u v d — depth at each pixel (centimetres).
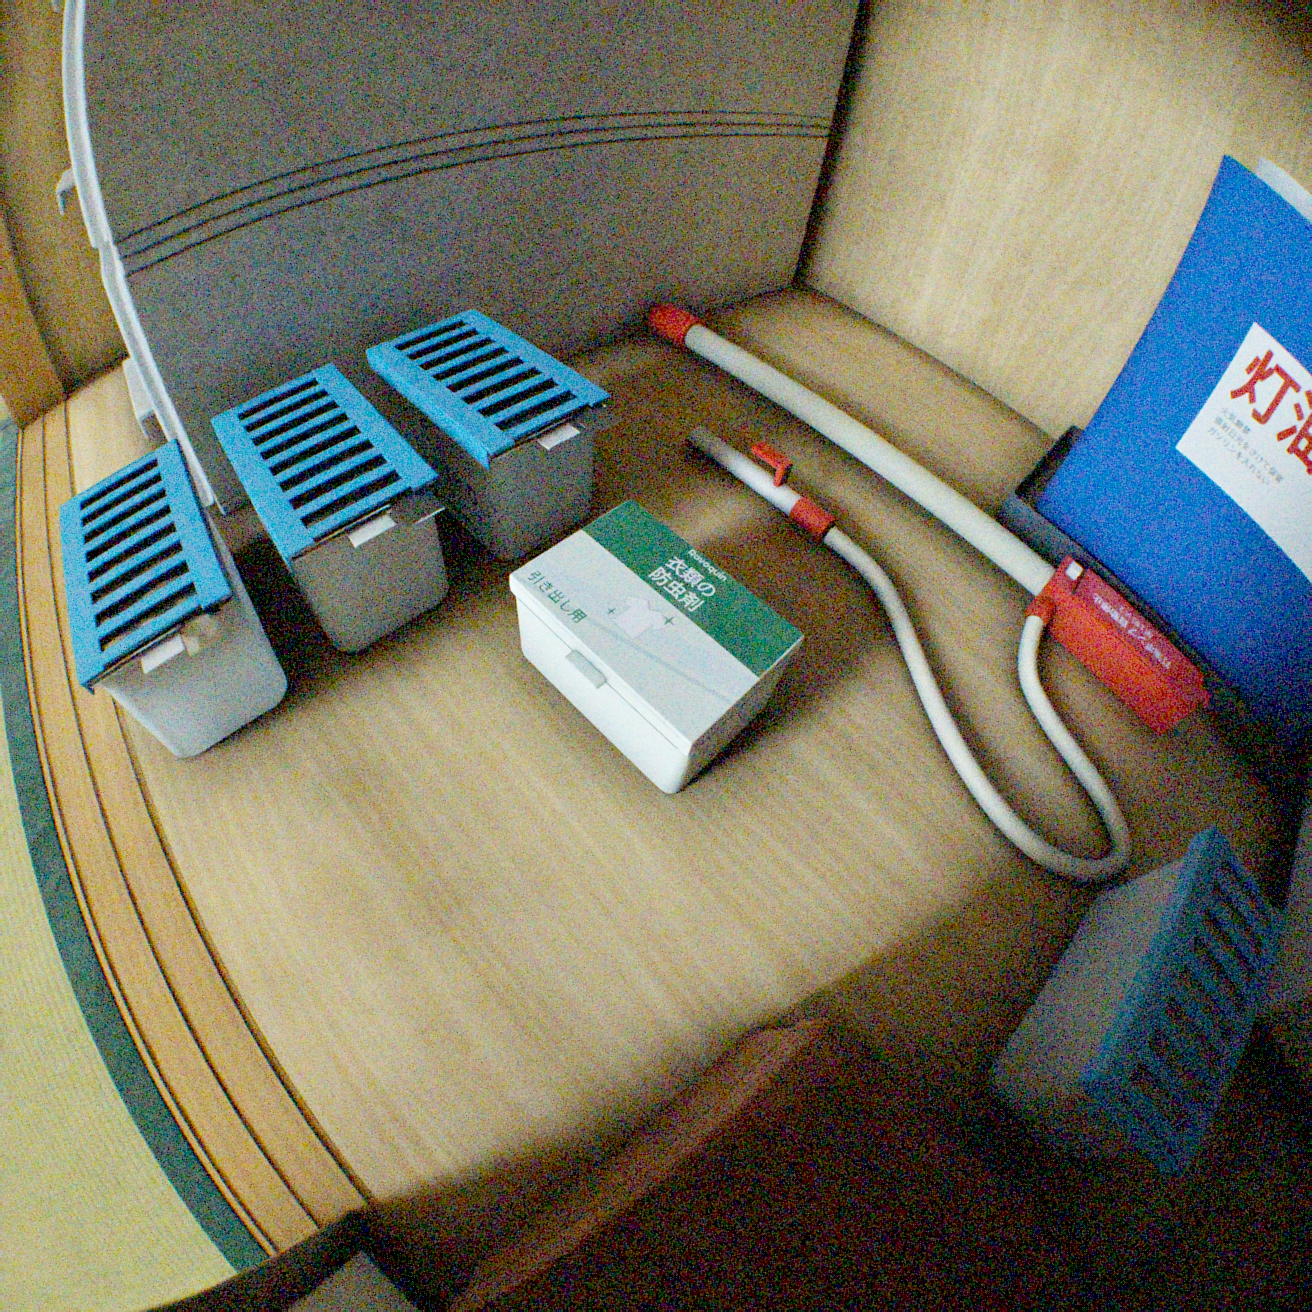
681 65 42.2
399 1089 24.8
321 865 30.8
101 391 54.8
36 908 25.4
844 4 44.5
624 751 36.2
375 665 38.4
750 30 42.5
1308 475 28.2
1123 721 41.5
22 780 29.7
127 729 33.4
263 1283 10.5
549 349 58.2
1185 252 29.1
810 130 57.7
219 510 45.0
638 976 29.6
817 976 30.1
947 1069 27.2
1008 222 54.0
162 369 33.1
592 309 58.2
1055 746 39.3
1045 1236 13.9
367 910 29.9
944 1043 28.0
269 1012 25.9
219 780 32.6
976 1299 12.5
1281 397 27.6
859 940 31.4
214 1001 25.5
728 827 34.7
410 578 37.5
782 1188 16.1
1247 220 22.6
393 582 36.7
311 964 27.7
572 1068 26.6
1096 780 36.7
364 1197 21.2
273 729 35.0
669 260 60.1
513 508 40.1
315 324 39.8
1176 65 26.3
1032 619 43.2
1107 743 40.2
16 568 39.5
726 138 52.0
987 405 66.1
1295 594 32.8
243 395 39.2
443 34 29.1
